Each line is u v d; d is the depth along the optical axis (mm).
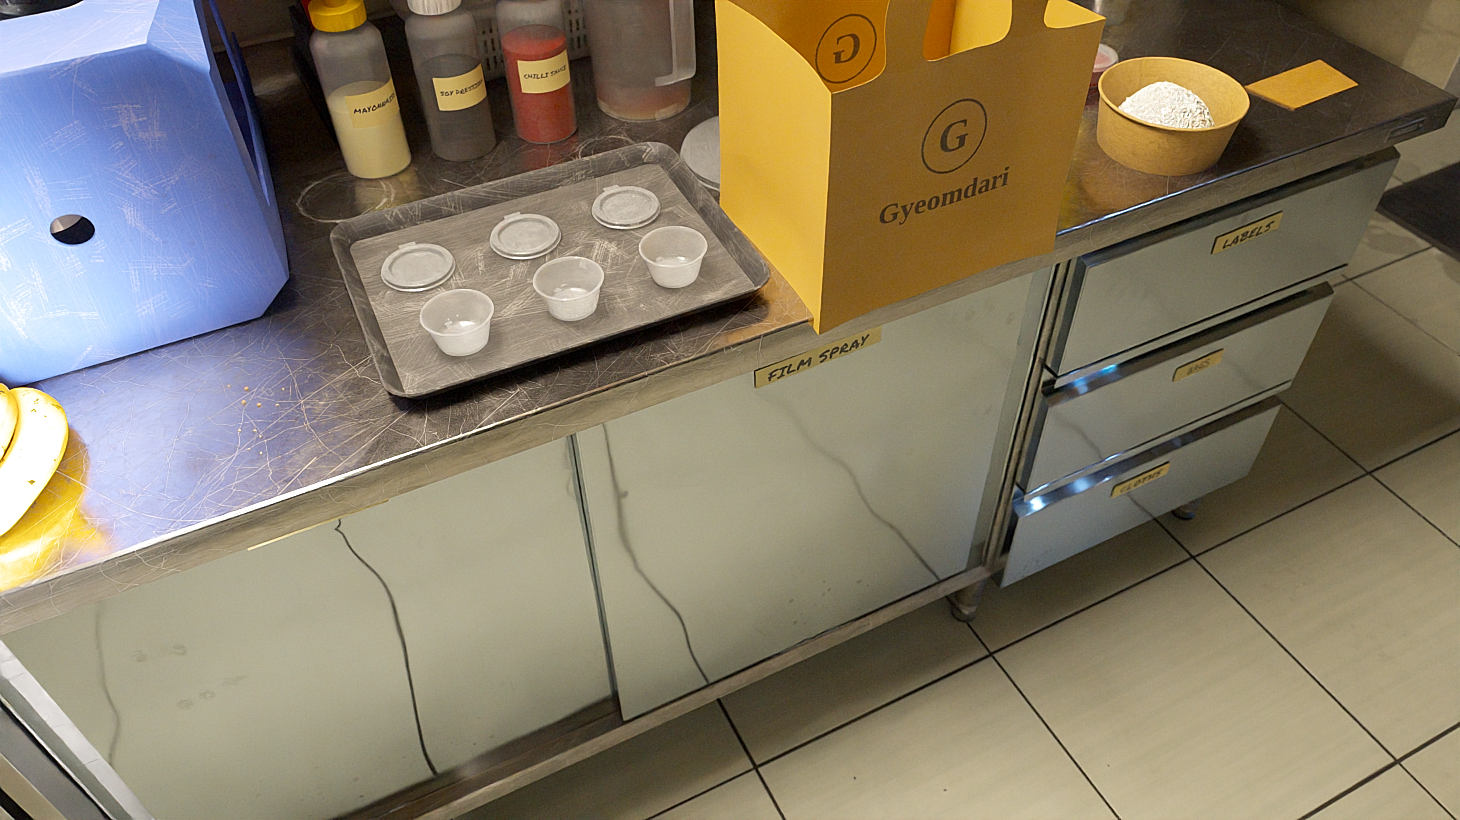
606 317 970
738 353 958
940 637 1677
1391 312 2209
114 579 804
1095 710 1588
